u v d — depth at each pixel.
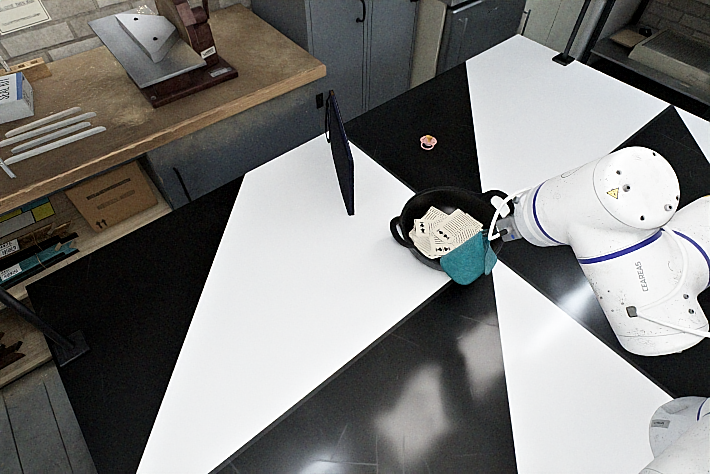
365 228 1.103
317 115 1.668
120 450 0.780
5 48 1.427
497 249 0.960
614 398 0.833
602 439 0.787
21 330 1.687
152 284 1.001
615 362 0.878
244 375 0.865
